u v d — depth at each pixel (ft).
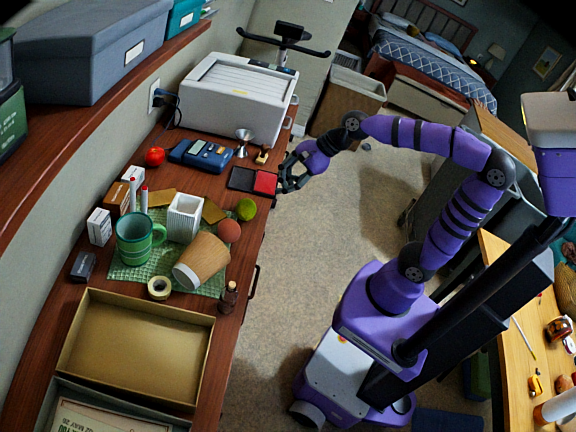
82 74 0.962
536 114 1.272
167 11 1.243
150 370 2.556
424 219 6.611
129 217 2.671
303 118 8.004
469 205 2.433
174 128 3.628
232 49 5.740
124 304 2.647
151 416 2.401
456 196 2.513
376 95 7.142
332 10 5.332
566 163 1.254
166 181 3.350
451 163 5.776
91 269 2.721
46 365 2.359
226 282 3.035
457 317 2.729
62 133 1.011
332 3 5.174
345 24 5.594
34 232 2.068
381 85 7.669
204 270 2.759
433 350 3.584
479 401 6.438
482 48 12.836
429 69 10.114
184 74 3.852
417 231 6.835
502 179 2.121
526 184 5.789
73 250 2.789
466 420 6.108
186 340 2.722
